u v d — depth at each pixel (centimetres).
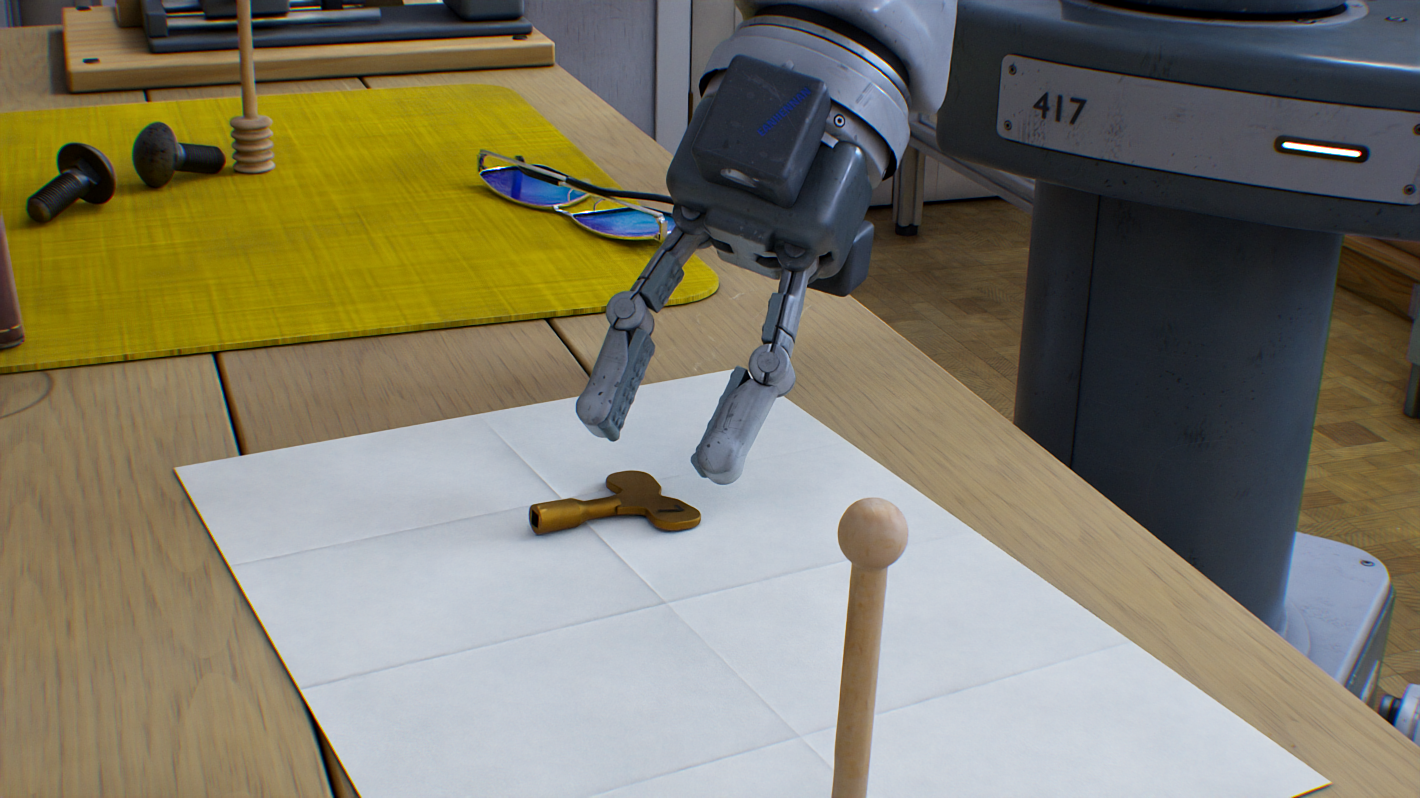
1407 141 78.4
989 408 63.7
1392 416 262.0
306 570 50.9
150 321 68.6
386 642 47.4
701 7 324.2
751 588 50.7
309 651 46.8
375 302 71.2
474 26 113.9
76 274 73.5
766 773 42.3
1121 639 48.6
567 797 41.2
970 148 90.2
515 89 107.9
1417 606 208.4
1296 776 42.8
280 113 99.8
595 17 317.7
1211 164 82.2
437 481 56.6
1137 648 48.2
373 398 62.9
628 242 79.3
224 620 48.3
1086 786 42.2
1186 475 95.5
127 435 59.4
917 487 57.4
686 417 61.9
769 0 56.4
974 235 338.8
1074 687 46.3
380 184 86.9
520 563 51.7
